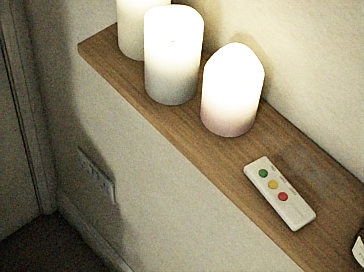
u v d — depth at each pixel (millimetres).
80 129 1617
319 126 873
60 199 2063
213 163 871
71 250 2061
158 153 1325
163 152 1304
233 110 852
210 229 1319
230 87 822
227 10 899
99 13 1208
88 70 1386
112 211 1754
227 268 1354
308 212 818
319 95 840
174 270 1613
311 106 865
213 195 1229
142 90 941
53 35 1439
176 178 1320
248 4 857
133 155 1435
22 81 1641
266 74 906
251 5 853
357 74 767
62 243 2074
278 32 839
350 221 826
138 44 947
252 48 900
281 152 886
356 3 711
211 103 859
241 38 908
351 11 723
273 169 854
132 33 934
